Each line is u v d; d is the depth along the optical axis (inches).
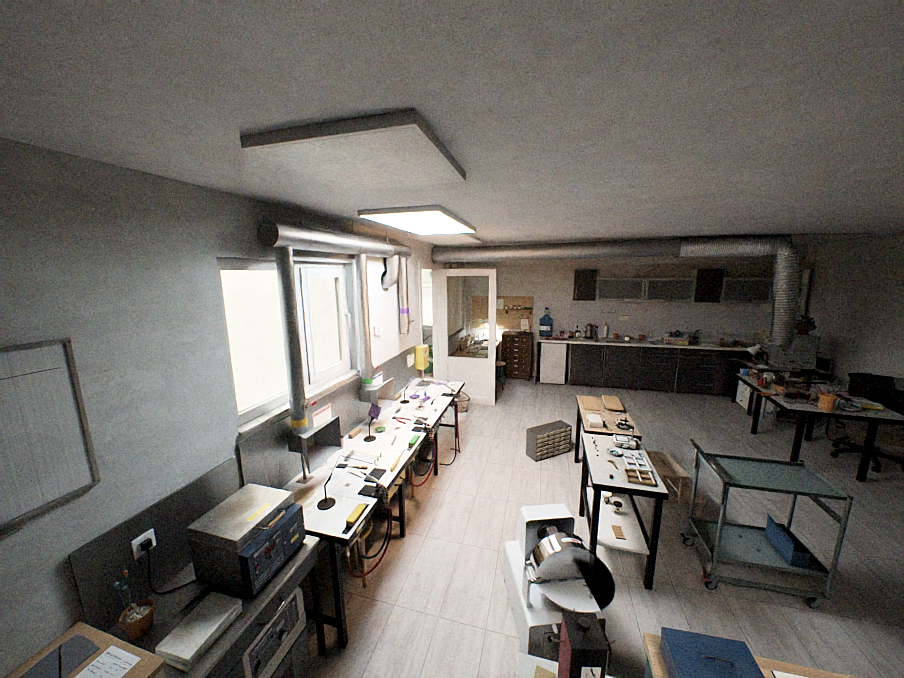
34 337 42.86
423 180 56.80
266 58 26.31
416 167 49.76
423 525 114.12
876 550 99.62
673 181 63.58
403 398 148.67
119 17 21.54
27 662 42.05
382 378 139.61
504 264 267.89
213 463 68.25
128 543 53.33
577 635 35.92
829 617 80.45
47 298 43.93
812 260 207.85
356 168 49.89
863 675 68.10
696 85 30.56
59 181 44.54
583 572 72.25
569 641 35.36
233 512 61.47
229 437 71.71
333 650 75.51
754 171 56.94
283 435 86.28
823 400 132.52
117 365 51.87
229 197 69.62
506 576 89.38
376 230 131.30
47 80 28.19
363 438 112.63
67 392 45.86
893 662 70.13
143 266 54.87
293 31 23.40
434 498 127.96
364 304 114.53
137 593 54.67
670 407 211.31
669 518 115.72
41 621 43.87
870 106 33.86
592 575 73.29
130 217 52.78
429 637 78.31
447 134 41.61
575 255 176.16
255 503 63.96
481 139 43.27
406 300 148.70
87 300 48.03
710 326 240.34
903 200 78.82
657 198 78.40
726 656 39.89
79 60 25.73
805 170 56.10
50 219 43.87
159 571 57.98
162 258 57.65
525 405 217.39
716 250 157.51
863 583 89.04
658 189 69.81
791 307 153.57
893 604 82.86
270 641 60.59
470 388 220.25
